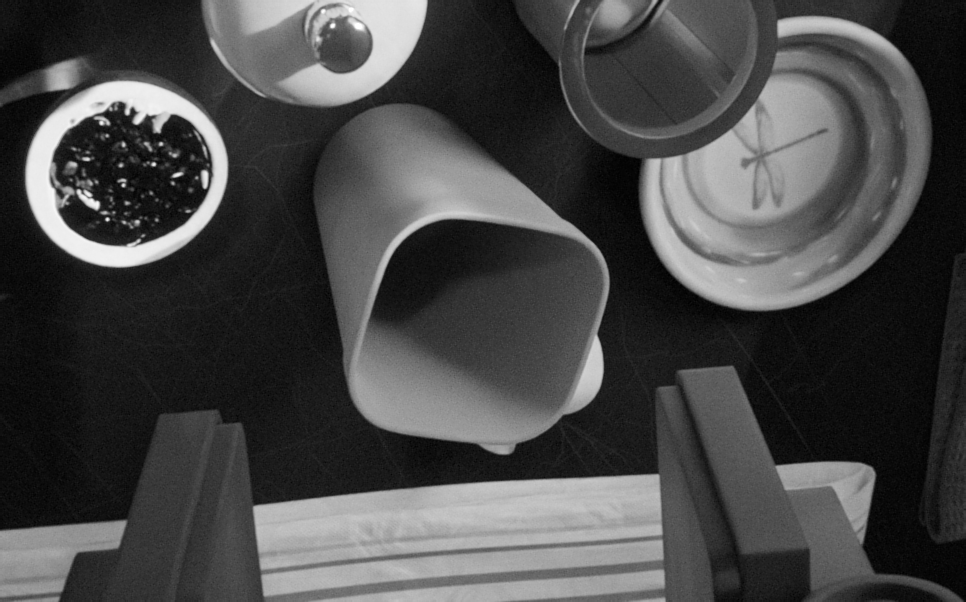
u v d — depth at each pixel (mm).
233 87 578
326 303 618
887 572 736
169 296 601
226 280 604
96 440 615
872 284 677
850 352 686
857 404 697
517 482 667
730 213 637
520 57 601
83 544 622
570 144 619
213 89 576
